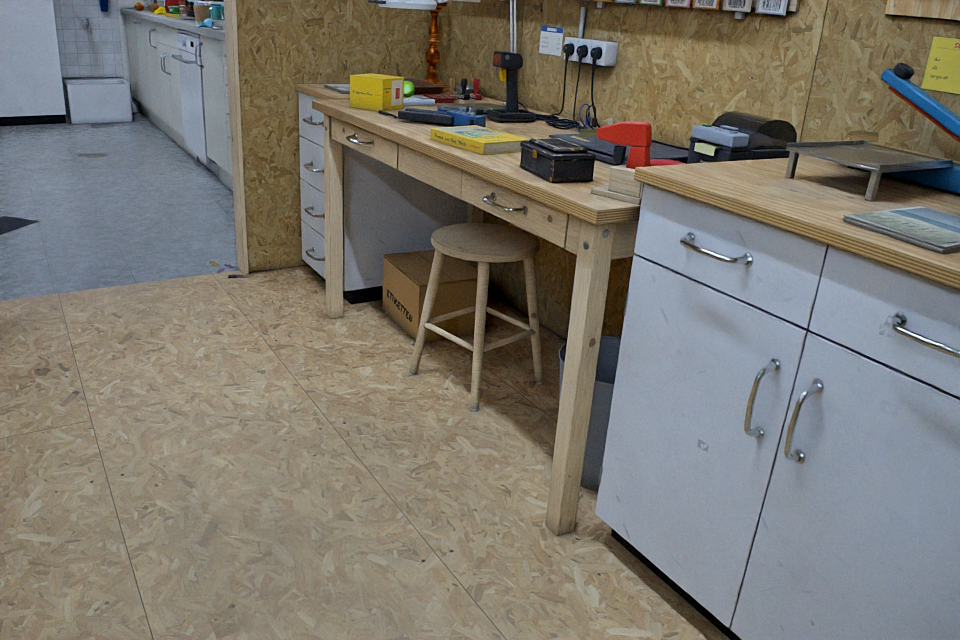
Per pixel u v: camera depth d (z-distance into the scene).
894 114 1.620
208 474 1.882
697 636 1.490
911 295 1.012
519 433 2.163
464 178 1.865
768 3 1.816
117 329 2.618
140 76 6.281
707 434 1.377
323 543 1.677
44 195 4.146
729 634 1.486
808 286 1.149
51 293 2.874
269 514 1.757
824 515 1.186
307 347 2.587
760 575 1.317
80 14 6.346
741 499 1.330
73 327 2.609
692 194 1.292
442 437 2.117
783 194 1.272
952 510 1.005
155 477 1.854
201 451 1.973
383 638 1.438
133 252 3.363
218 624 1.438
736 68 1.955
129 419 2.090
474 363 2.229
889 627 1.112
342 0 2.998
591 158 1.601
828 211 1.180
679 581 1.500
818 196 1.278
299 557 1.630
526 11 2.664
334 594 1.536
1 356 2.375
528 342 2.743
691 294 1.358
